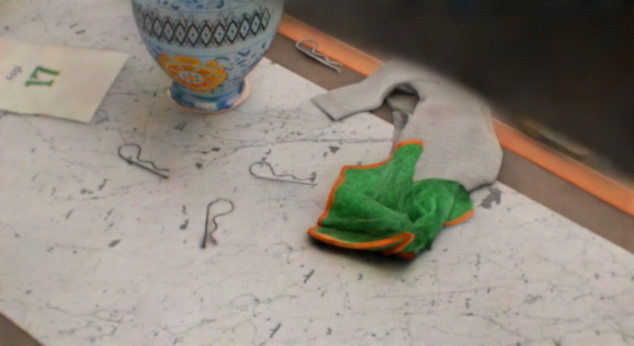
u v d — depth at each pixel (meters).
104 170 1.451
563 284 1.337
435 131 1.478
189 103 1.532
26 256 1.343
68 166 1.454
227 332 1.274
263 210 1.409
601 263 1.362
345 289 1.324
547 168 1.480
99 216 1.393
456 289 1.328
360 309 1.303
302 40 1.650
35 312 1.284
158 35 1.436
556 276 1.346
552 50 0.068
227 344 1.262
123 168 1.454
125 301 1.300
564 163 1.488
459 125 1.480
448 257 1.363
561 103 0.071
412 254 1.358
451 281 1.336
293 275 1.336
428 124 1.487
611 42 0.065
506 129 1.531
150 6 1.420
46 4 1.701
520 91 0.073
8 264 1.333
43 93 1.545
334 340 1.270
